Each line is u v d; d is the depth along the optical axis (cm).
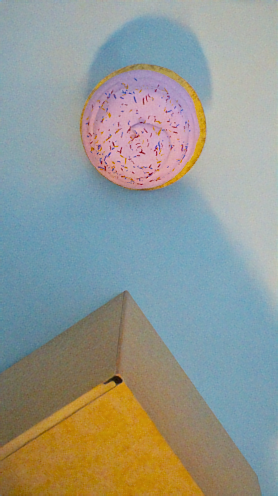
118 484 37.4
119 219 48.4
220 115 47.1
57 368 43.0
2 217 48.5
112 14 46.2
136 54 46.6
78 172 47.9
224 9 46.0
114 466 37.2
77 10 46.2
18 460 37.2
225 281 49.0
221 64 46.6
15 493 37.5
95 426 36.8
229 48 46.4
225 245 48.6
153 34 46.4
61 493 37.5
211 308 49.3
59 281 49.2
